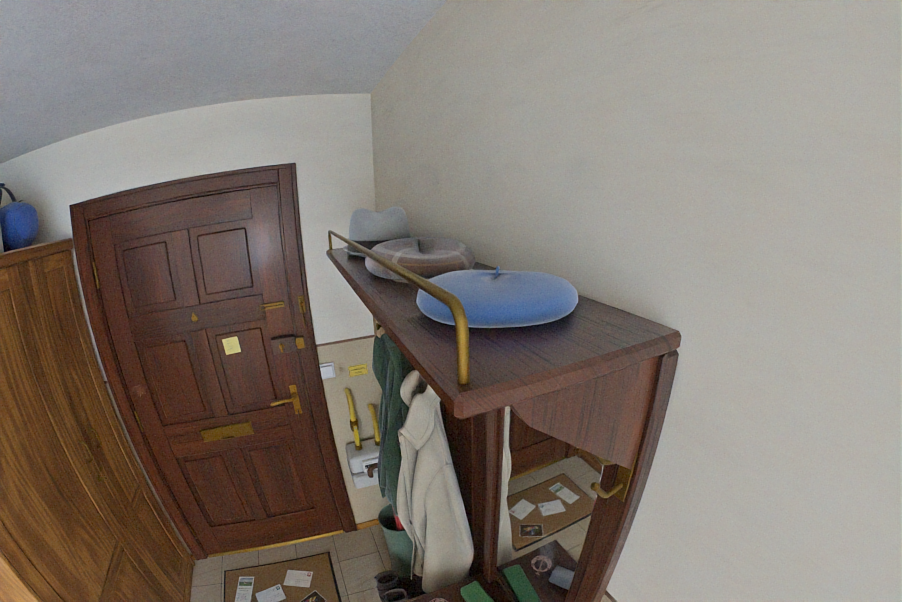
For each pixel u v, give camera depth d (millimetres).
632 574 474
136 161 1154
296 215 1519
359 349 1843
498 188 688
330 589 1685
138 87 815
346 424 1926
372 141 1572
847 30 125
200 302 1466
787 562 242
